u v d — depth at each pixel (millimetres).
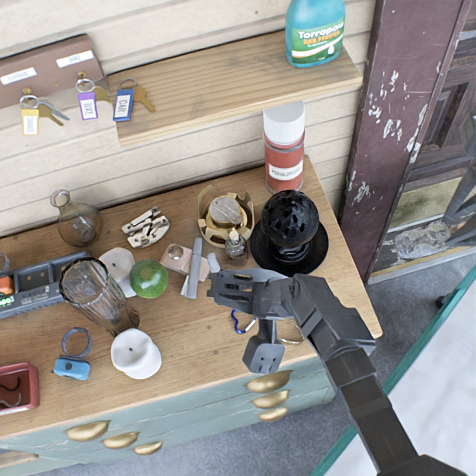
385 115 965
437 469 429
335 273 924
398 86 897
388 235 1888
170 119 684
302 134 860
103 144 874
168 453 1599
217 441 1606
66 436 1009
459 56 1148
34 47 666
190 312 913
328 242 940
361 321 583
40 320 929
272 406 1167
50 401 856
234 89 700
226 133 941
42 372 881
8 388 869
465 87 1243
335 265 931
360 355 529
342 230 1375
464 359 839
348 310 587
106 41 690
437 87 919
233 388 989
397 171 1170
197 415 1164
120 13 652
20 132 795
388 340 1711
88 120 814
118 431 1097
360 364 521
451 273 1803
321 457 1556
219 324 898
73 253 953
